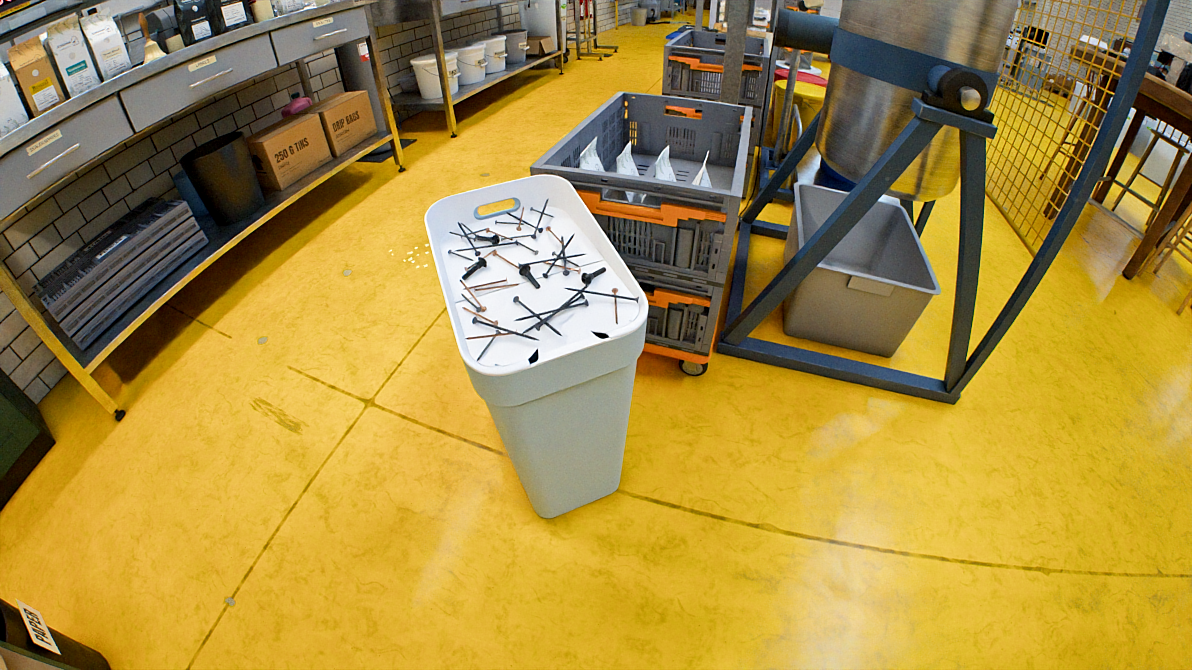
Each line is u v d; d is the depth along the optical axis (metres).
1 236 0.751
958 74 0.558
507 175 2.021
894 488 0.848
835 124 0.915
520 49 3.045
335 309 1.328
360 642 0.636
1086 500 0.728
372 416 1.023
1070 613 0.550
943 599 0.650
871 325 1.084
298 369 1.133
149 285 1.076
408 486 0.888
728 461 0.933
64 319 0.798
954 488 0.827
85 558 0.621
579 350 0.514
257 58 1.165
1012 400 0.993
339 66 2.059
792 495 0.862
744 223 1.598
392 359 1.166
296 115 1.648
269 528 0.782
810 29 1.122
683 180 1.186
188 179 1.350
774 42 1.226
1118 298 1.338
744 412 1.029
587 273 0.589
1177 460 0.726
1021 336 1.183
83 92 0.651
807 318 1.147
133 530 0.710
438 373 1.130
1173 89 0.820
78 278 0.873
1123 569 0.572
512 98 3.077
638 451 0.960
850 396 1.048
